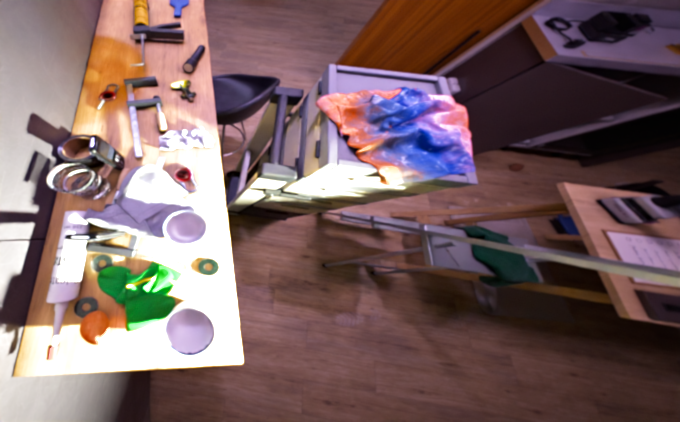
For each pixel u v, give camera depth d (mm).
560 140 1494
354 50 1484
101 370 344
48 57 472
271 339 1208
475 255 734
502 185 1633
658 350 1213
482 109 1261
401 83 518
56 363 347
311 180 517
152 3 782
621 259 669
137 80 583
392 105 435
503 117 1238
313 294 1306
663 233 710
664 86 1160
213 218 451
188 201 466
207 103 584
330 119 453
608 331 1247
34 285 397
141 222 415
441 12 1189
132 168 498
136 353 354
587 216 730
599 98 983
